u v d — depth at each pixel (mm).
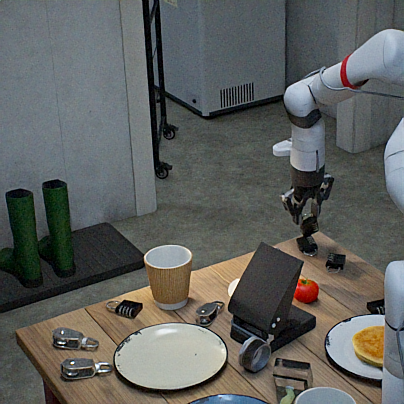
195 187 4386
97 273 3636
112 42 3797
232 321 1944
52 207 3495
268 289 1881
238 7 4928
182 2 4965
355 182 4364
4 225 3847
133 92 3912
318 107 1971
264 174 4483
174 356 1891
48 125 3786
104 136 3932
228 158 4669
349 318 1963
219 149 4774
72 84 3775
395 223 3992
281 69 5209
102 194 4027
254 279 1911
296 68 5285
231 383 1813
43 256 3751
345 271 2166
